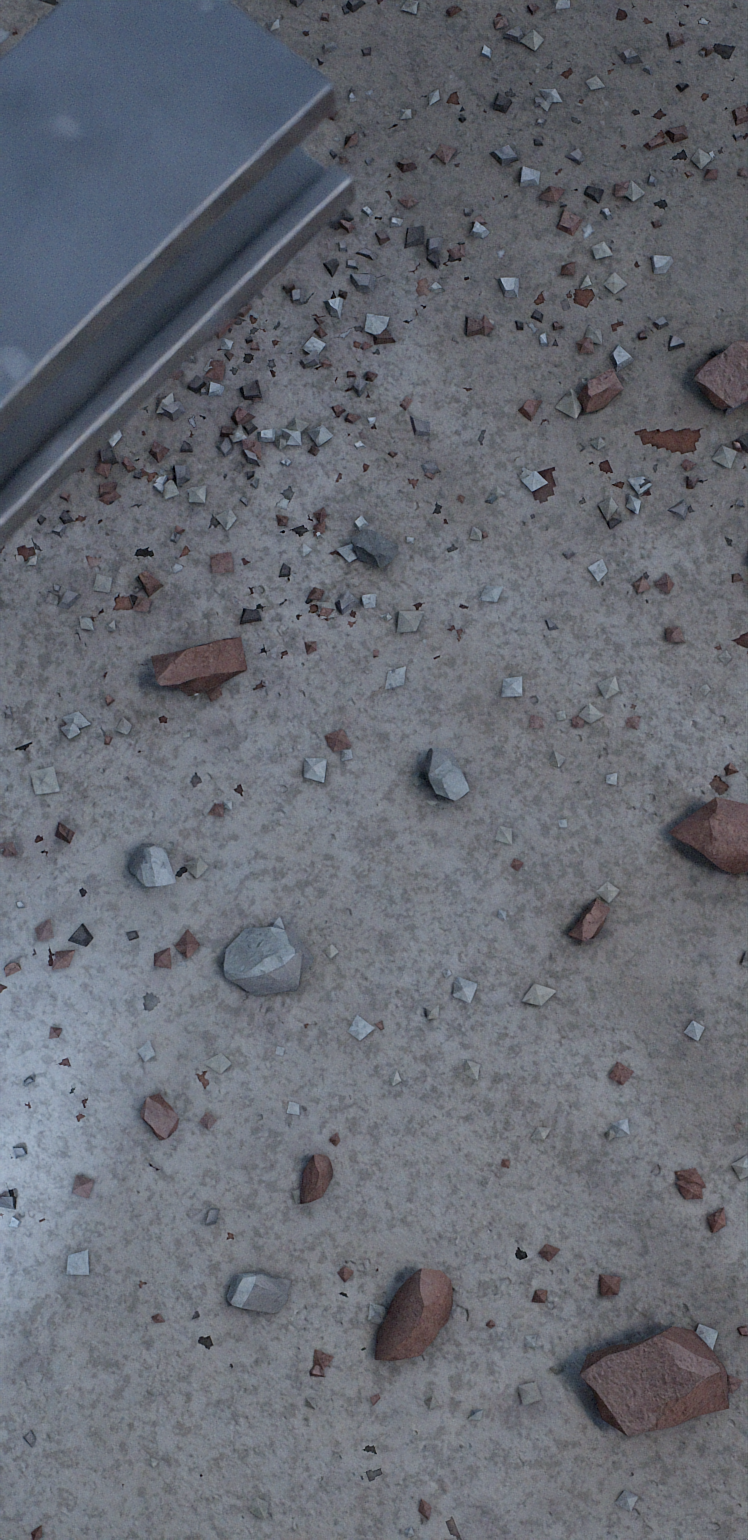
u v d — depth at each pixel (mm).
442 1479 771
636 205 822
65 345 304
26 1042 786
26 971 789
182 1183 781
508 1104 785
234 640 794
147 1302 777
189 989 789
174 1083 785
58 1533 768
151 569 805
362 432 811
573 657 802
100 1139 783
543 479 808
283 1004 788
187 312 328
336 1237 780
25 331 304
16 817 795
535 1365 775
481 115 825
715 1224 779
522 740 799
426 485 809
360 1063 786
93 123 307
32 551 806
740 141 825
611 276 817
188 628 803
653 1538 769
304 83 308
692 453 811
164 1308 777
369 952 790
